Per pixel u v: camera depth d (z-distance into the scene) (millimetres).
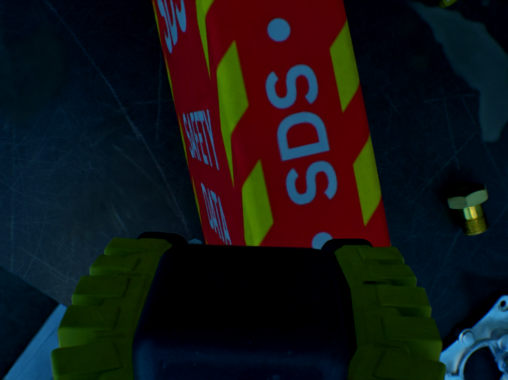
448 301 563
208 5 252
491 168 558
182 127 479
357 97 264
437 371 125
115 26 496
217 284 81
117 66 499
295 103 260
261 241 264
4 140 490
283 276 84
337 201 267
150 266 166
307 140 262
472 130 551
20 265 501
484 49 546
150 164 510
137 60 501
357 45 528
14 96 488
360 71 530
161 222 516
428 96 542
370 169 268
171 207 516
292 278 83
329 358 70
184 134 475
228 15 253
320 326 73
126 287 154
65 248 506
